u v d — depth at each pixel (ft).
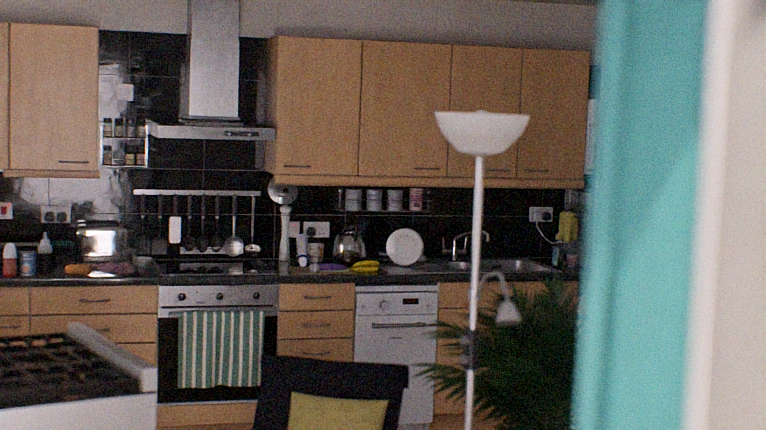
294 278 18.899
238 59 19.448
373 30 20.860
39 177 18.505
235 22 19.380
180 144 20.100
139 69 19.770
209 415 18.825
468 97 20.373
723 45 3.144
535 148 20.831
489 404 12.303
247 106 20.349
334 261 20.406
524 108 20.687
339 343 19.302
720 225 3.159
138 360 11.644
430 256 21.601
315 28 20.564
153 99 19.889
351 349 19.372
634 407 4.193
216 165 20.312
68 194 19.672
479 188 11.387
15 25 18.167
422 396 19.828
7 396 10.620
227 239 20.348
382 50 19.849
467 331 11.529
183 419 18.713
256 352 18.659
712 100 3.491
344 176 19.913
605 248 4.121
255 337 18.631
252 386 18.970
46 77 18.381
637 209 4.181
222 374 18.628
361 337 19.408
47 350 12.376
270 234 20.715
